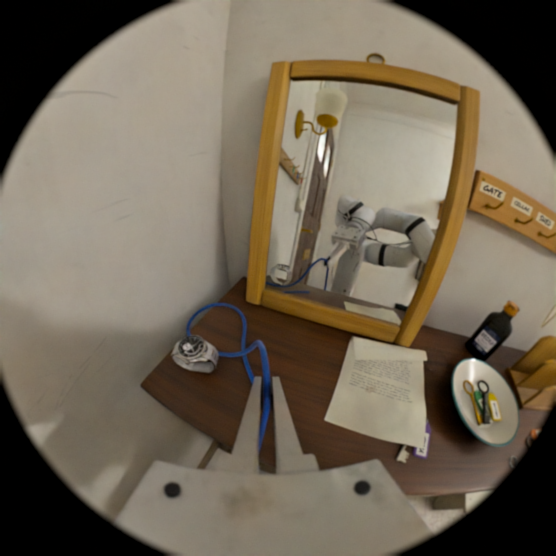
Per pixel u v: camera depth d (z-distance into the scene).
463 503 0.245
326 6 0.119
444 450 0.144
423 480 0.119
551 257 0.165
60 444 0.106
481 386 0.206
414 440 0.163
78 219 0.142
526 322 0.246
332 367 0.273
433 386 0.231
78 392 0.156
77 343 0.161
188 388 0.224
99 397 0.190
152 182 0.226
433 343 0.309
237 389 0.234
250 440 0.078
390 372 0.261
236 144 0.323
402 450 0.155
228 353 0.268
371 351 0.295
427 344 0.307
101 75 0.086
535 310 0.224
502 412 0.149
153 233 0.259
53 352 0.127
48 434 0.094
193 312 0.408
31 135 0.057
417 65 0.143
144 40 0.095
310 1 0.118
